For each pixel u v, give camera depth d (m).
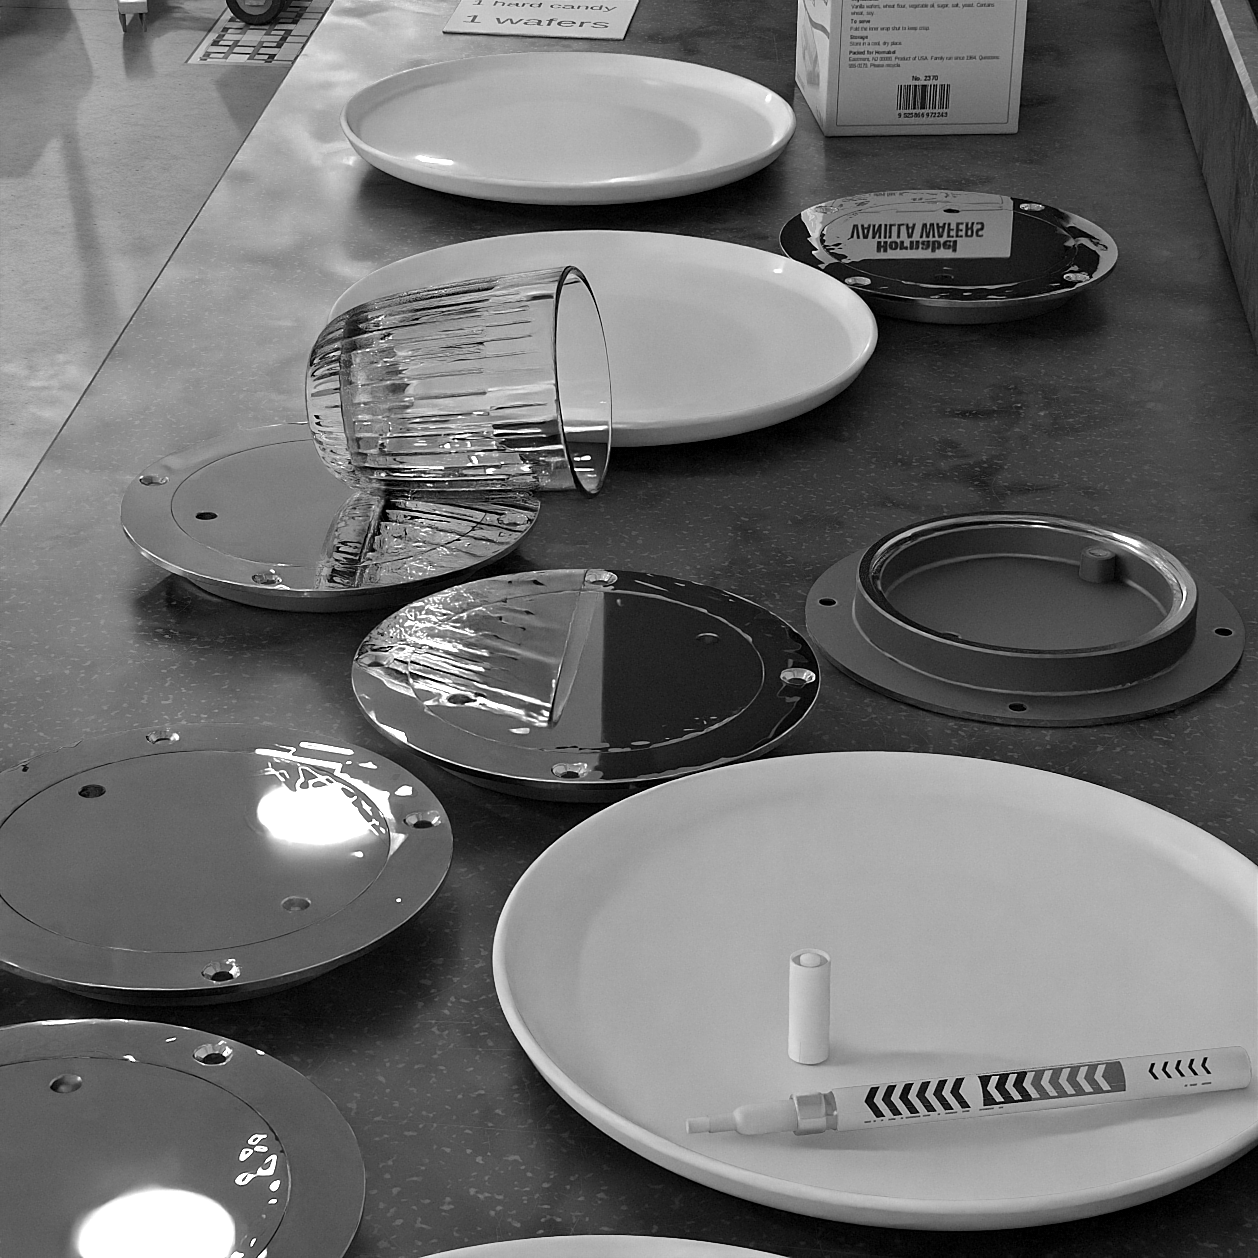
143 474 1.082
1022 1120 0.755
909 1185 0.725
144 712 0.957
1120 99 1.578
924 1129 0.751
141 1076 0.749
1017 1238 0.724
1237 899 0.840
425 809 0.870
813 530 1.088
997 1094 0.746
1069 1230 0.727
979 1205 0.702
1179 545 1.080
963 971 0.815
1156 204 1.424
